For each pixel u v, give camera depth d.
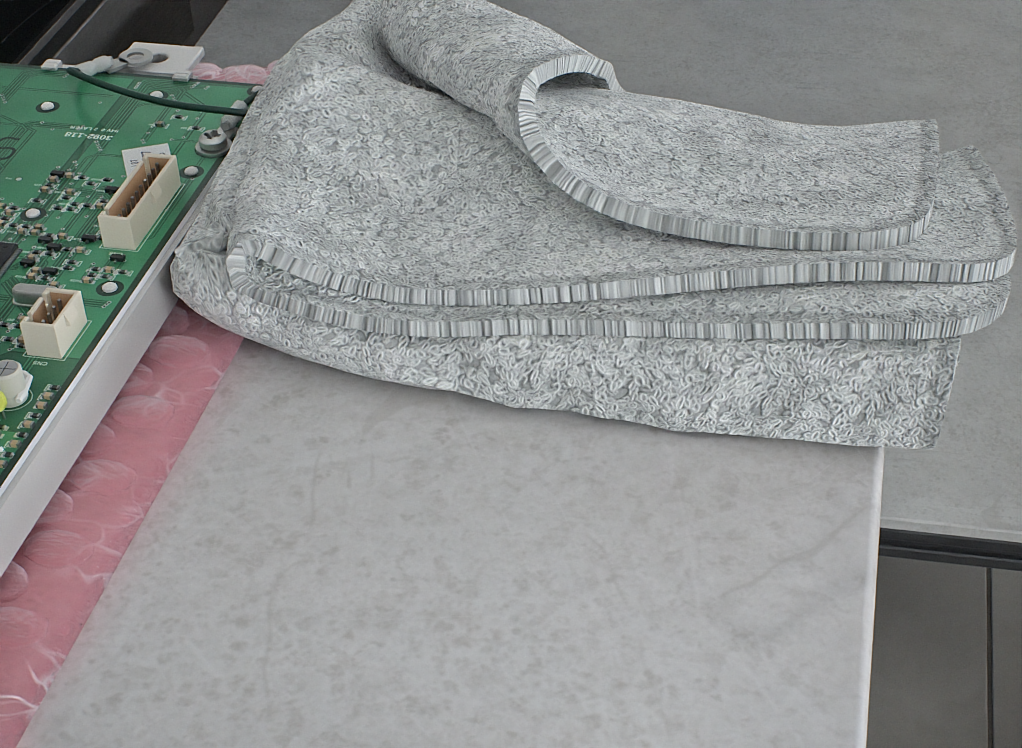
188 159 0.413
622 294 0.363
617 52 1.996
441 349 0.367
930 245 0.368
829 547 0.335
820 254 0.364
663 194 0.381
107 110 0.433
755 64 1.966
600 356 0.360
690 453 0.358
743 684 0.307
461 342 0.367
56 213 0.395
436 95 0.411
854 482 0.349
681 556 0.333
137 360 0.372
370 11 0.440
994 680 1.530
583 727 0.300
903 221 0.370
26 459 0.329
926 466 1.411
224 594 0.328
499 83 0.385
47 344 0.349
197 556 0.336
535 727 0.301
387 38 0.439
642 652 0.314
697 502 0.346
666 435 0.362
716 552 0.334
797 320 0.354
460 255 0.374
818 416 0.352
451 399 0.373
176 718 0.304
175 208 0.395
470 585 0.328
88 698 0.308
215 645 0.317
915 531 1.368
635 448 0.359
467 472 0.354
